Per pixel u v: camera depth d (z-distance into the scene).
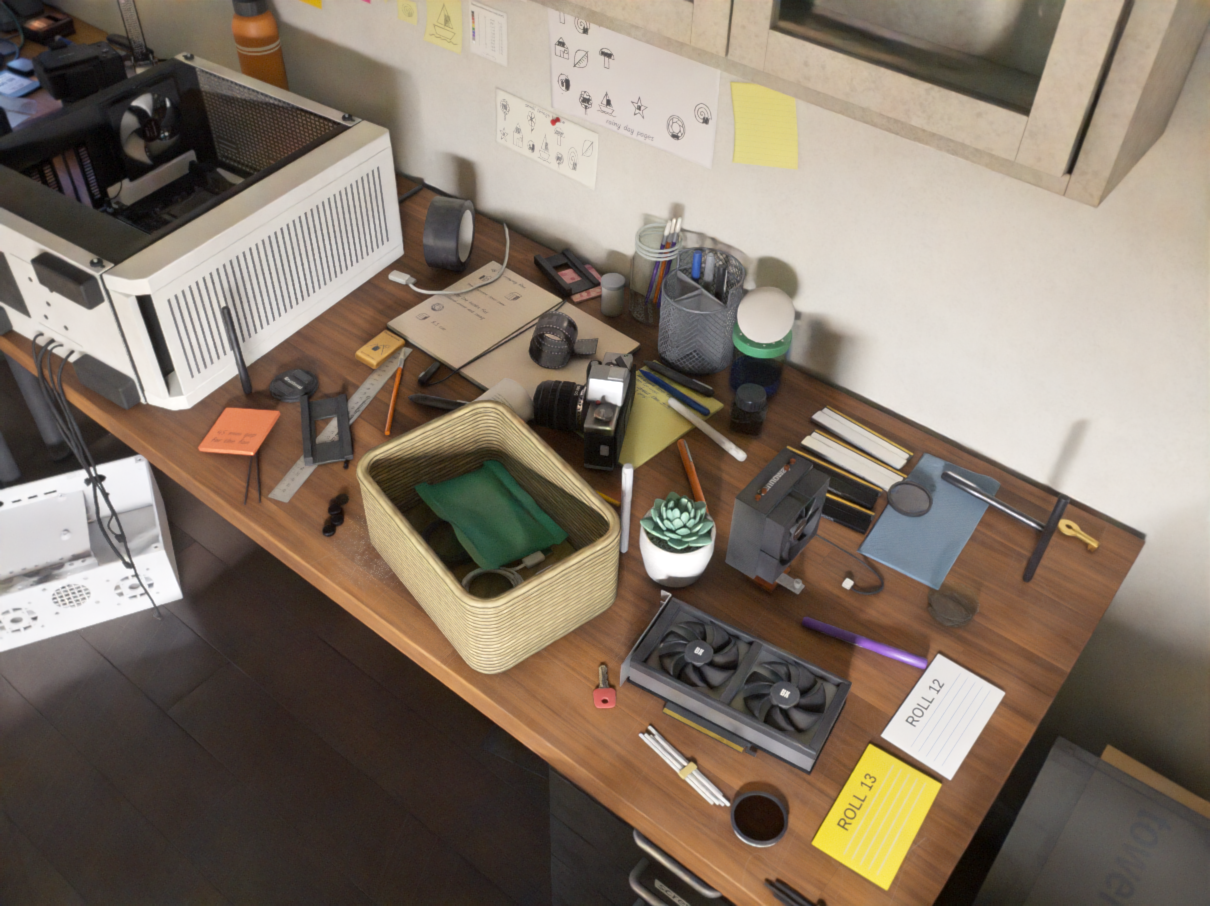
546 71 1.526
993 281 1.262
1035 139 0.936
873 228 1.326
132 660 2.040
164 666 2.032
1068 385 1.274
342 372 1.487
